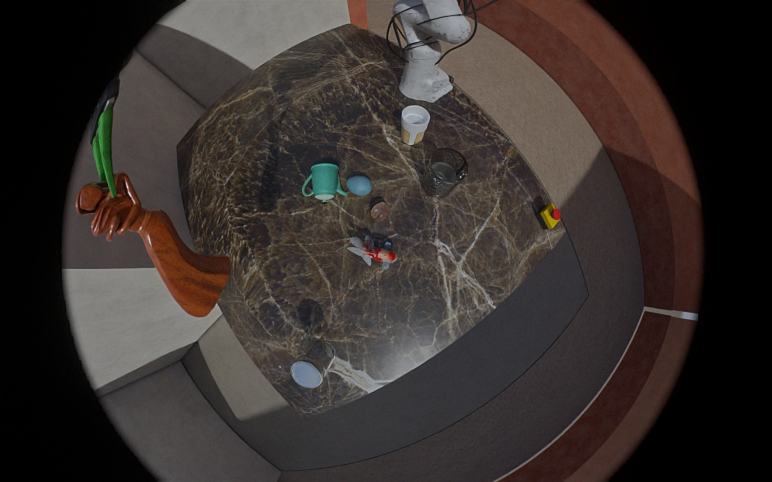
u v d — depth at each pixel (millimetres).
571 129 1404
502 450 1283
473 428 1315
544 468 874
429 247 575
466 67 1440
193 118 942
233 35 650
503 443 1290
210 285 243
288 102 602
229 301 578
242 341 573
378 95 596
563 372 1313
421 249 575
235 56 920
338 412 1353
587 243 1359
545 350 1341
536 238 571
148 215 117
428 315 569
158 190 482
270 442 1338
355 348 568
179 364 1314
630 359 1043
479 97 1423
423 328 567
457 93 593
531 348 1346
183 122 778
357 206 582
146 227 117
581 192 1377
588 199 1373
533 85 1429
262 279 579
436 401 1346
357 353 567
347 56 608
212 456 715
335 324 571
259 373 1373
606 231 1356
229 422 1349
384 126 590
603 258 1347
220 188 594
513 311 1363
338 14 1069
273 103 604
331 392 563
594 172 1382
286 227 583
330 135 592
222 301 579
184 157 608
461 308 568
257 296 578
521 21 905
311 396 563
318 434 1343
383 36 1474
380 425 1343
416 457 1309
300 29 1073
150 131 403
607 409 828
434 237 576
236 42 760
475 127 587
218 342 1387
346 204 583
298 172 589
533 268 567
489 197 578
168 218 155
